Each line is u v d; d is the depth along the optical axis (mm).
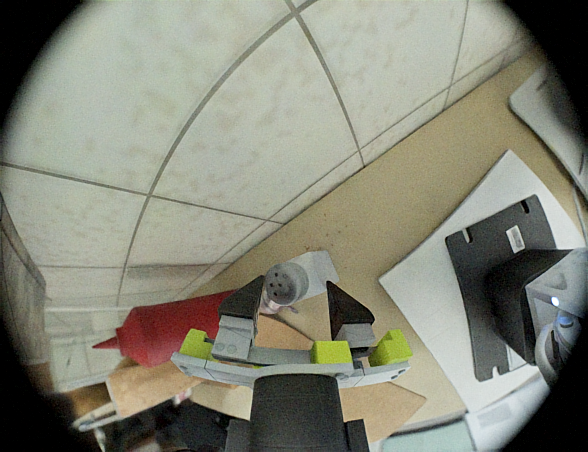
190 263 242
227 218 184
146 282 226
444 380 117
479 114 126
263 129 106
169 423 1761
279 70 74
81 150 50
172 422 1815
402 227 178
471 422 339
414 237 169
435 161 161
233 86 72
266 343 251
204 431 391
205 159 106
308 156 152
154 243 155
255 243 289
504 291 75
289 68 74
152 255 171
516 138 100
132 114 56
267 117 99
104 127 51
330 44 67
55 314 145
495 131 116
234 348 86
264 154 128
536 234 78
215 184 131
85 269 119
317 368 73
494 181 113
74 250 92
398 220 181
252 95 82
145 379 160
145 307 151
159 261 191
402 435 566
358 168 213
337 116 121
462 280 120
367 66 85
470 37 62
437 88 119
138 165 81
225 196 150
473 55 81
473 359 98
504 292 75
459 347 112
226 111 83
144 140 71
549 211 72
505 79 96
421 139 171
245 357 82
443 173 155
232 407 287
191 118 77
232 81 70
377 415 143
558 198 68
